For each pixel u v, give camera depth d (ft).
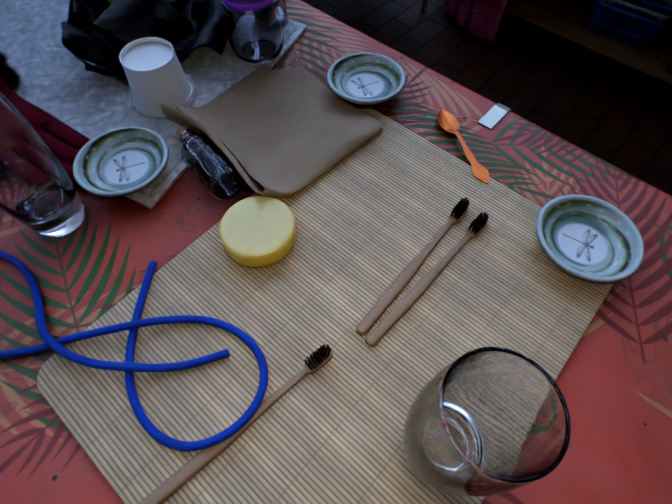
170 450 1.062
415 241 1.380
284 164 1.531
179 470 1.024
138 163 1.508
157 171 1.426
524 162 1.578
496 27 6.459
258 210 1.350
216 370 1.164
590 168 1.564
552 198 1.493
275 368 1.167
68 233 1.411
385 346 1.200
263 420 1.098
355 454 1.058
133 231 1.416
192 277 1.310
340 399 1.126
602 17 5.946
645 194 1.503
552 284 1.302
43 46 1.898
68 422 1.094
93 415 1.103
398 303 1.251
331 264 1.335
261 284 1.298
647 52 5.889
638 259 1.260
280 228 1.315
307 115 1.682
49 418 1.115
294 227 1.329
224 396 1.129
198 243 1.373
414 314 1.250
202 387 1.140
